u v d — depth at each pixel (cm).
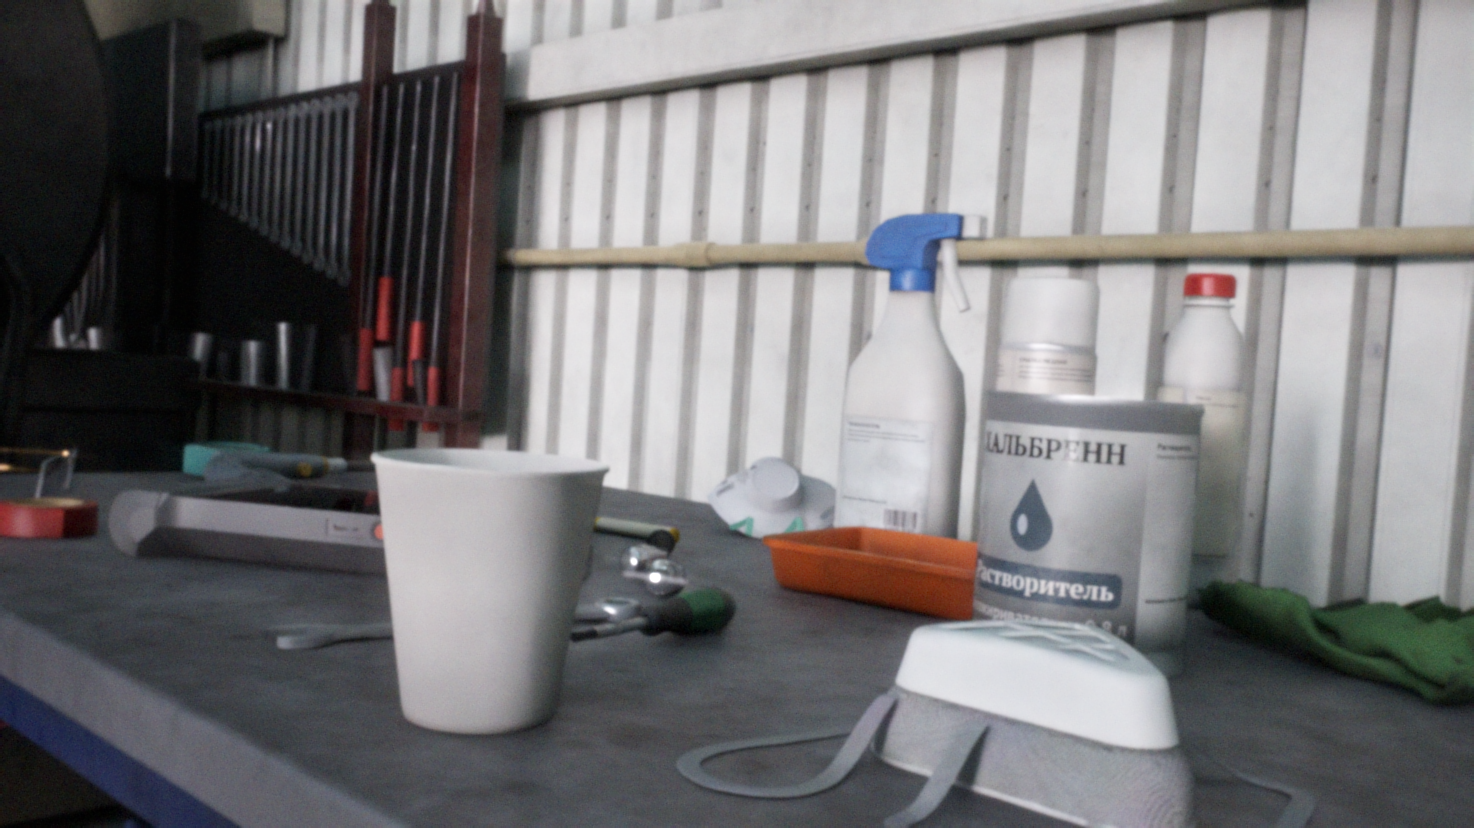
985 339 149.3
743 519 100.3
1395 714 55.5
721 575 80.8
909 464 92.1
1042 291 85.3
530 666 44.3
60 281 217.6
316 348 221.1
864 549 85.2
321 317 230.6
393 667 52.5
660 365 186.6
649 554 77.0
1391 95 120.8
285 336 229.2
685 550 90.6
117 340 249.9
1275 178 128.1
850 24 156.8
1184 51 134.6
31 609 58.8
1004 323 88.1
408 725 44.6
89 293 305.8
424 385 199.6
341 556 72.5
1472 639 60.3
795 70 168.9
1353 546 122.6
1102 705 39.4
